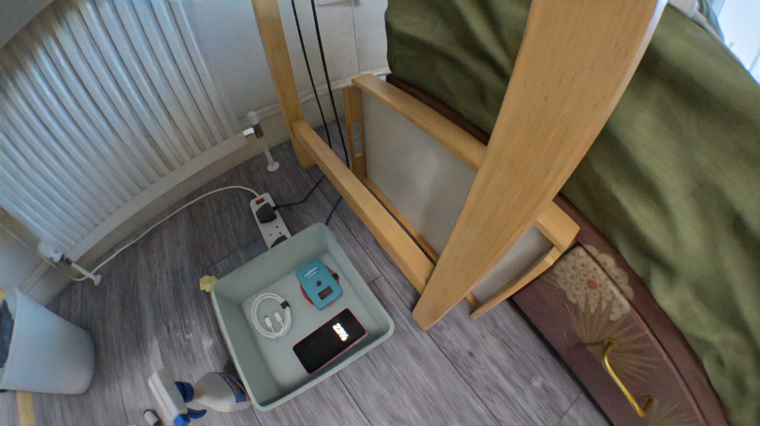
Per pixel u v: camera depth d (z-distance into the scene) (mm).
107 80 265
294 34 563
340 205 637
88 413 278
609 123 140
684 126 90
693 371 111
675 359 139
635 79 111
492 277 397
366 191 438
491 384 389
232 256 561
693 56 56
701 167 85
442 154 359
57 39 137
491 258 170
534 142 98
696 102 71
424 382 404
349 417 371
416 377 410
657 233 139
